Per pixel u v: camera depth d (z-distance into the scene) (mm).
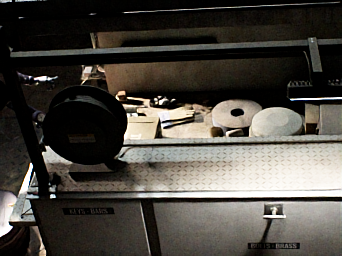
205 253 2915
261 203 2672
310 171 2706
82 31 2484
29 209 3457
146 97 4348
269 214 2707
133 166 2853
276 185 2658
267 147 2864
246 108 3996
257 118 3324
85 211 2802
